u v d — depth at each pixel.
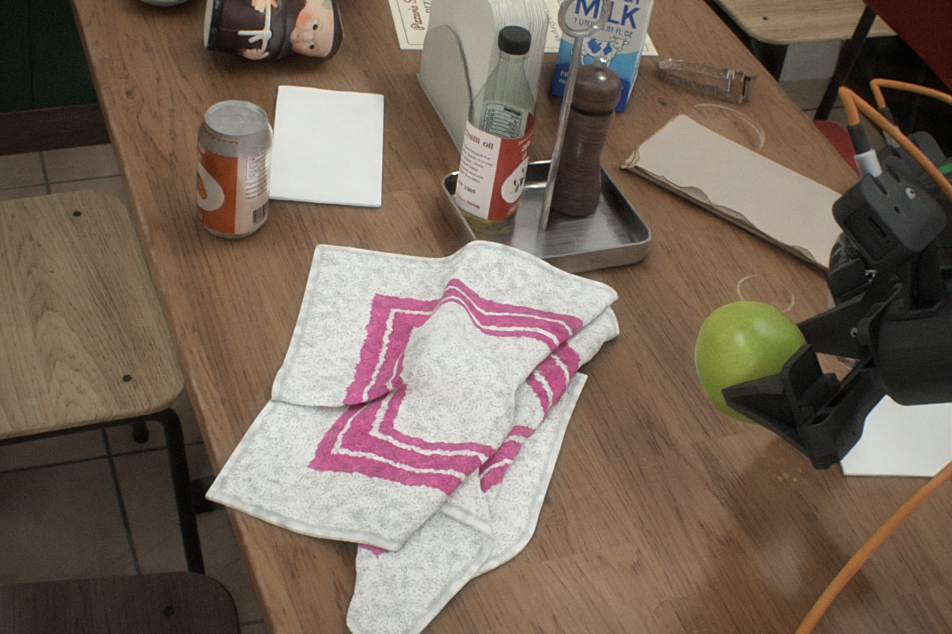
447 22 1.535
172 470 1.708
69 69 2.605
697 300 1.398
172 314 1.294
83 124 2.687
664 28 1.778
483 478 1.175
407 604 1.083
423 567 1.111
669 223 1.483
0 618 1.382
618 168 1.543
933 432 1.297
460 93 1.506
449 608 1.094
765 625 1.117
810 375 0.775
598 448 1.237
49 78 2.602
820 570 1.165
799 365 0.769
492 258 1.356
